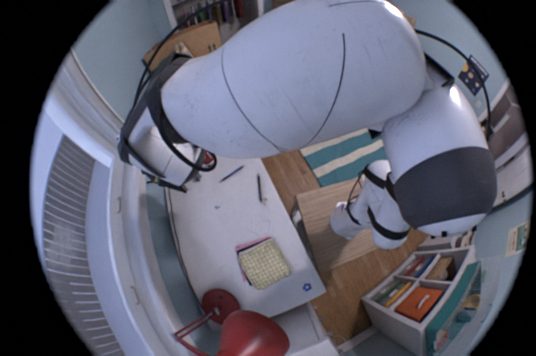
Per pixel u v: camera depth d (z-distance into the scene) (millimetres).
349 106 62
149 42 615
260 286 506
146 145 179
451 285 377
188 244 566
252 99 69
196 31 611
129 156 167
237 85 66
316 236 657
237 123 84
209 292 481
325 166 1465
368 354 567
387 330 634
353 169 1454
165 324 256
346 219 533
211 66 70
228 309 456
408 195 81
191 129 100
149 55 554
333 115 69
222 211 619
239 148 107
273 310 476
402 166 89
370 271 1107
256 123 81
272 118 76
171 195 646
